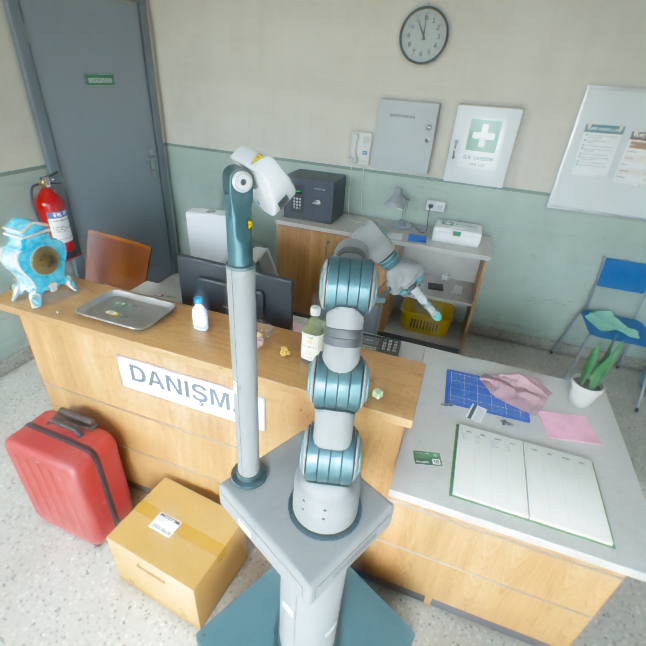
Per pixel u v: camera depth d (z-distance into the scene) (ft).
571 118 8.417
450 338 10.487
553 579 4.307
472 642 5.079
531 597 4.549
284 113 10.277
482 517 3.778
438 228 9.293
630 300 9.627
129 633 4.947
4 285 8.351
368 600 4.492
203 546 4.959
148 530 5.088
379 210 10.613
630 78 7.835
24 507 6.231
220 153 11.348
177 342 4.416
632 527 3.783
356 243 2.819
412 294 3.932
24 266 4.625
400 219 10.131
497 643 5.086
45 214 8.407
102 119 9.580
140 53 10.175
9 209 8.109
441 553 4.709
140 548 4.895
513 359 10.368
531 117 8.632
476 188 9.612
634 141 8.223
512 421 4.879
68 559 5.629
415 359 5.837
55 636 4.877
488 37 8.257
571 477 4.178
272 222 11.803
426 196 10.067
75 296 5.124
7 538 5.821
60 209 8.522
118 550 5.013
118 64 9.653
